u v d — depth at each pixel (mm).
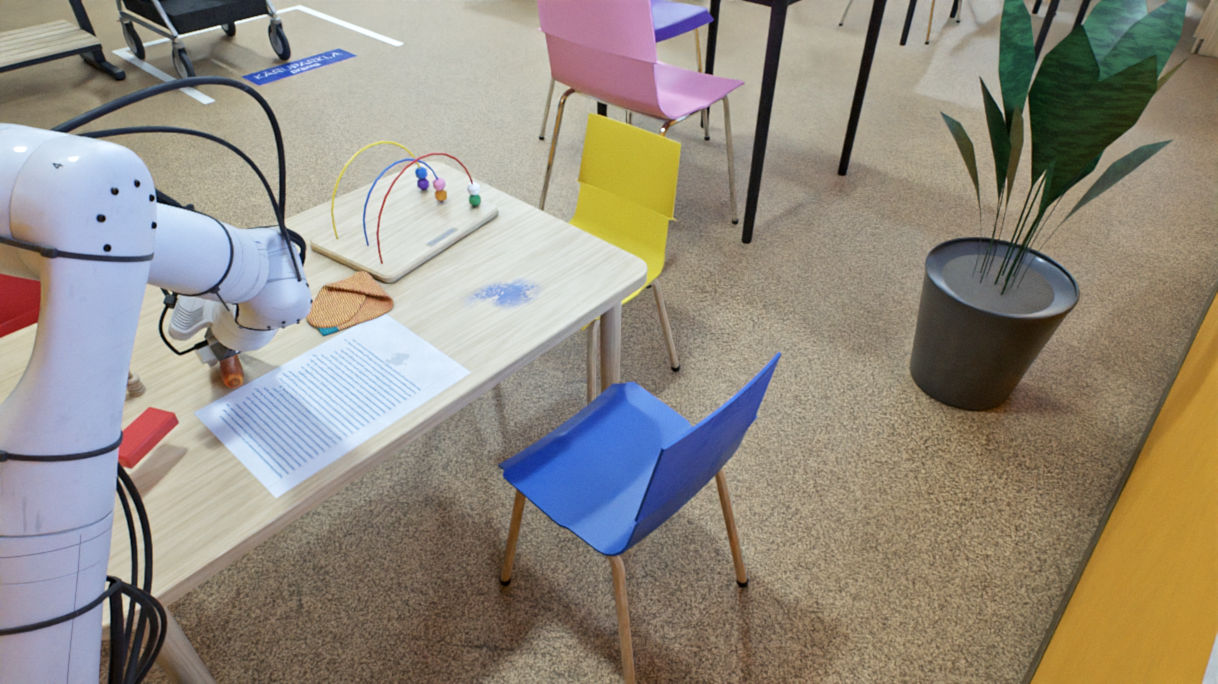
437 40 3708
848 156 2564
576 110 3048
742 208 2441
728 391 1779
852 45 3647
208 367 1062
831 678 1249
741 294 2078
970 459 1616
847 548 1444
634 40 1748
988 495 1541
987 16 3996
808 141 2824
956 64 3447
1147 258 2214
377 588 1378
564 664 1267
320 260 1270
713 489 1554
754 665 1266
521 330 1125
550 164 2187
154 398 1013
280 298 748
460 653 1283
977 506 1520
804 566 1413
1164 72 3367
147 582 629
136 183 461
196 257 607
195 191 2531
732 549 1323
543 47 3629
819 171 2638
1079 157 1325
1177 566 644
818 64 3448
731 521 1280
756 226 2354
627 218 1646
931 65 3437
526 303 1177
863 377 1817
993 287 1620
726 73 3362
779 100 3126
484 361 1071
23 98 3150
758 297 2067
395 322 1140
